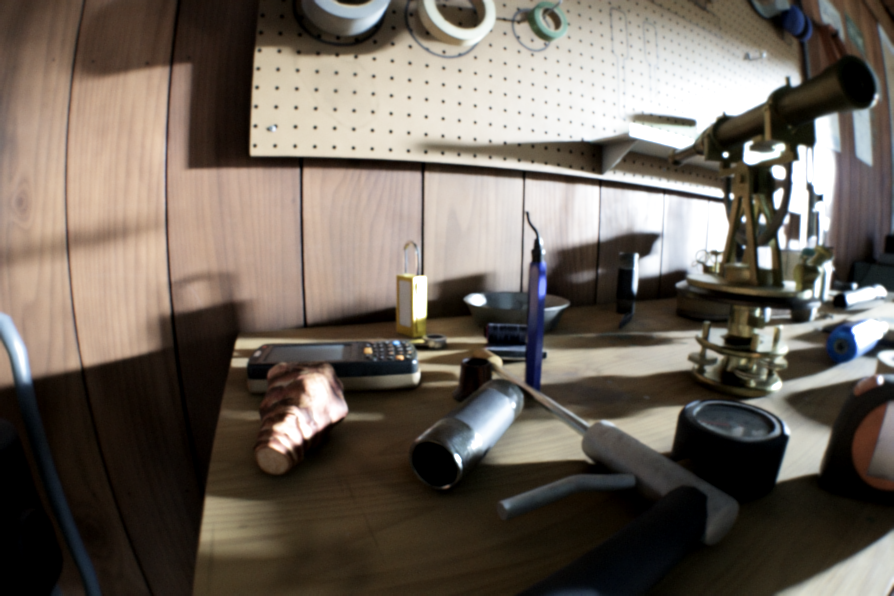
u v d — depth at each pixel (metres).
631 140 0.642
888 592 0.101
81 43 0.393
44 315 0.432
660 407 0.321
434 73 0.570
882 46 1.501
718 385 0.343
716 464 0.194
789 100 0.247
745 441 0.189
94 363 0.469
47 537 0.266
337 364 0.347
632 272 0.679
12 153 0.380
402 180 0.605
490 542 0.178
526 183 0.686
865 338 0.382
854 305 0.791
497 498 0.212
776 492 0.191
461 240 0.656
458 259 0.659
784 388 0.340
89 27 0.393
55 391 0.448
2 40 0.337
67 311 0.446
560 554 0.168
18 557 0.220
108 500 0.492
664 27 0.732
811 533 0.152
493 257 0.683
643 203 0.800
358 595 0.144
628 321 0.623
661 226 0.830
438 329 0.584
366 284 0.608
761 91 0.901
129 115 0.443
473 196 0.652
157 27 0.434
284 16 0.476
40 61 0.372
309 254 0.570
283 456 0.215
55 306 0.438
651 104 0.740
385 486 0.222
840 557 0.130
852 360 0.403
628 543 0.138
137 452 0.506
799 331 0.557
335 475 0.230
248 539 0.170
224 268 0.527
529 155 0.650
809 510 0.169
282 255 0.555
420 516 0.197
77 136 0.418
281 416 0.231
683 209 0.853
